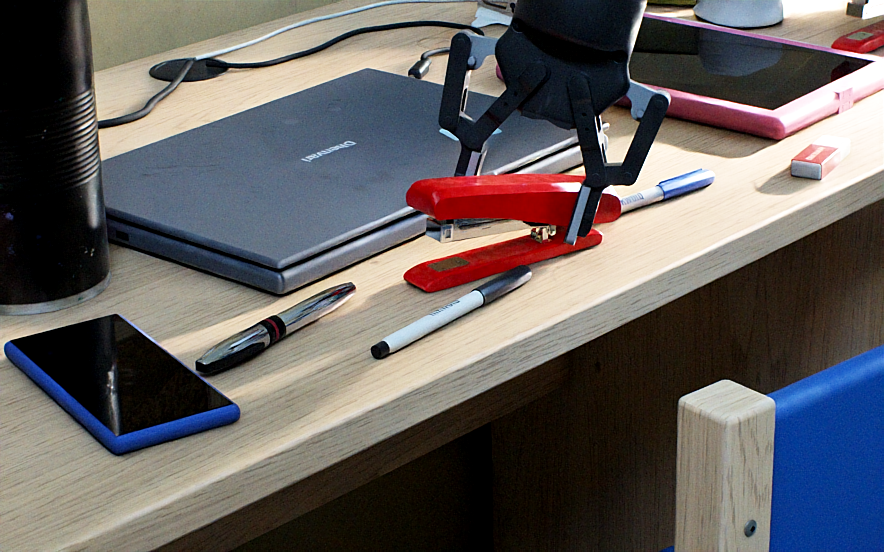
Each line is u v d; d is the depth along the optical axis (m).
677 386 1.991
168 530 1.054
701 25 1.753
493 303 1.266
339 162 1.431
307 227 1.320
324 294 1.250
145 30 1.788
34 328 1.248
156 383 1.148
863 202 1.465
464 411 1.981
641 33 1.733
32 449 1.102
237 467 1.080
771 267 1.872
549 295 1.276
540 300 1.269
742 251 1.368
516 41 1.286
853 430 1.033
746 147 1.518
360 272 1.317
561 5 1.251
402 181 1.393
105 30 1.757
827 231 1.817
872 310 1.808
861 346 1.827
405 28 1.827
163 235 1.337
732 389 0.984
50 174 1.243
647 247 1.343
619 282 1.292
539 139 1.465
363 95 1.568
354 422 1.135
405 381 1.169
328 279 1.307
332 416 1.131
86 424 1.114
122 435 1.092
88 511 1.038
